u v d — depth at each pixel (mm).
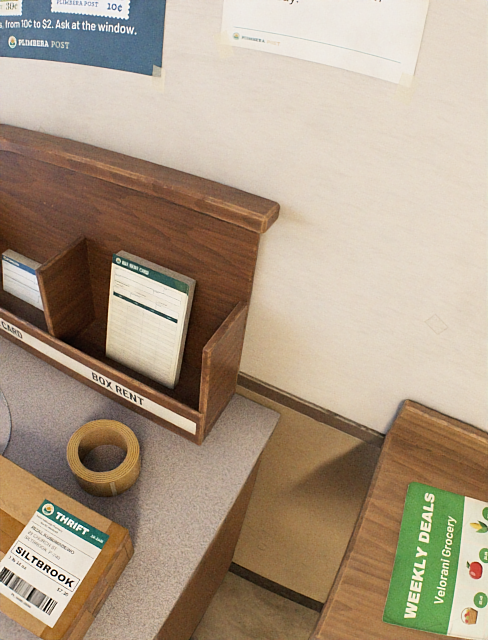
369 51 404
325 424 766
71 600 460
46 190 717
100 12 490
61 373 806
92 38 519
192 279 689
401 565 536
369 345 634
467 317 537
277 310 671
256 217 531
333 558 1085
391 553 549
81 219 721
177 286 684
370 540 561
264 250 616
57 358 782
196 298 712
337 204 529
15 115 660
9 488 548
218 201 543
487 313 520
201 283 688
